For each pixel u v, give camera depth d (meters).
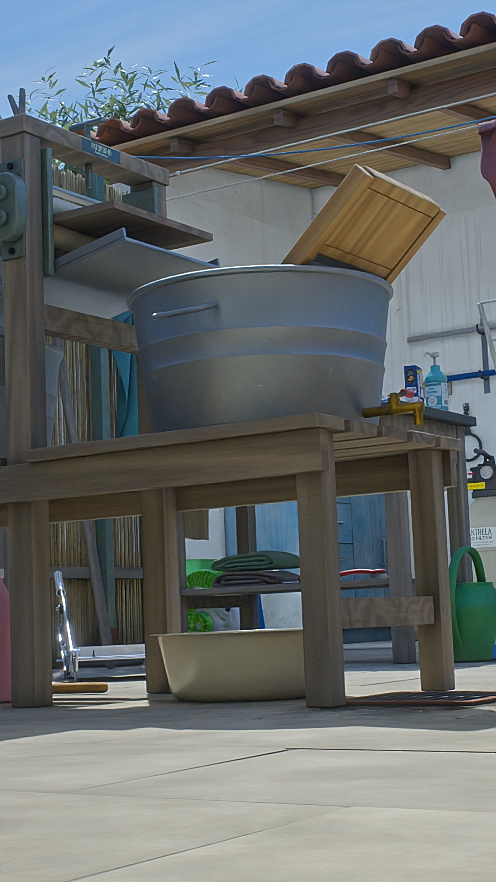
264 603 6.832
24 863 0.889
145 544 2.972
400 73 5.940
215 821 1.040
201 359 2.438
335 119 6.275
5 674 2.789
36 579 2.612
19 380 2.664
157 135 6.630
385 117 6.165
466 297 7.621
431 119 6.812
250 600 4.812
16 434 2.657
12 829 1.038
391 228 2.540
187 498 2.980
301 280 2.424
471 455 7.529
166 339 2.483
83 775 1.397
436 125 6.948
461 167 7.701
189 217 7.152
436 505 2.620
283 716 2.093
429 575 2.609
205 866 0.847
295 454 2.289
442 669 2.579
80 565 4.944
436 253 7.742
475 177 7.650
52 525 4.846
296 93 6.314
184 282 2.452
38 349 2.681
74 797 1.215
